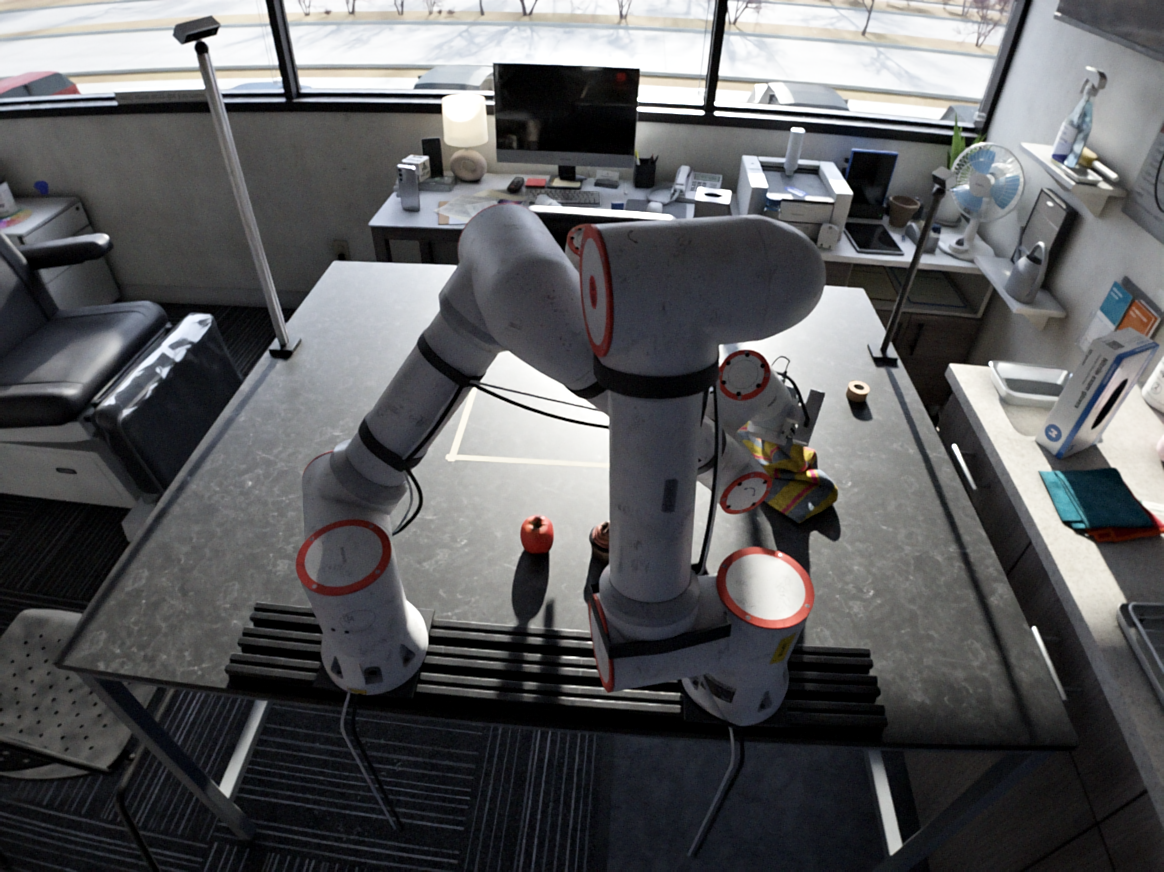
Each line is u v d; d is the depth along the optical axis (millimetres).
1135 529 1088
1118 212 1736
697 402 622
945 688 937
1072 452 1245
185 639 979
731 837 1542
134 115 2748
